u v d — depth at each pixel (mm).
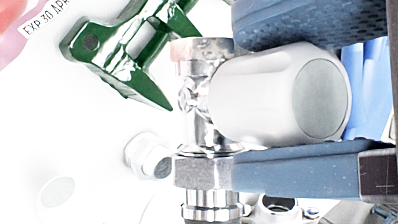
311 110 139
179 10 346
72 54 316
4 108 319
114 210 417
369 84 544
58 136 353
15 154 336
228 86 153
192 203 180
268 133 140
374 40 526
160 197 449
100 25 320
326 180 117
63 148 360
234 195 181
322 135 142
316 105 141
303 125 138
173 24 347
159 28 357
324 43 161
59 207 293
